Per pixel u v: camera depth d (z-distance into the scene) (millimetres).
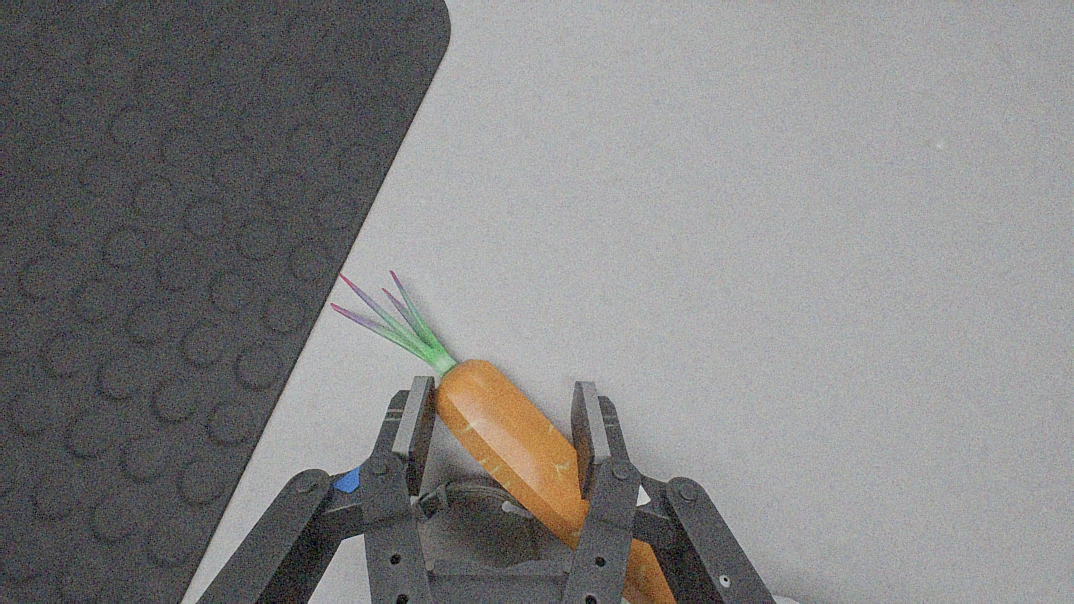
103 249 178
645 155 199
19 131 183
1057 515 187
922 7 217
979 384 193
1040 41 217
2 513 164
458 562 105
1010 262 201
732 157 201
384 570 96
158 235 180
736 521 180
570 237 192
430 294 186
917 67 212
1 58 187
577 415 159
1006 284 199
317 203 185
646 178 198
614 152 198
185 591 166
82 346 173
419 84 195
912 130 207
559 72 202
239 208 183
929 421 189
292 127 189
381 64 195
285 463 174
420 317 171
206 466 170
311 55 194
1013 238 203
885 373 191
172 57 191
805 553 179
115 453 169
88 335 174
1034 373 195
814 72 209
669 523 122
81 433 169
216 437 171
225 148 187
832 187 202
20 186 180
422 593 92
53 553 163
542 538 175
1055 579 183
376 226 189
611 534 106
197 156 185
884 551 181
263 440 175
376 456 127
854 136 206
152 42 191
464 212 191
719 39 209
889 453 187
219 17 194
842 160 204
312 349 180
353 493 122
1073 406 193
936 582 181
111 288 177
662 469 181
